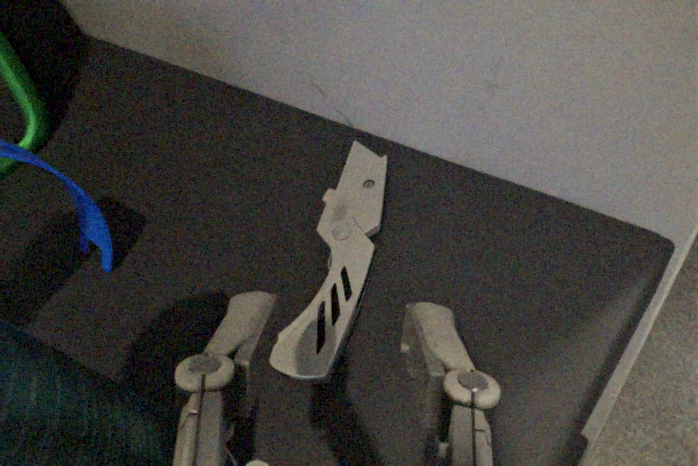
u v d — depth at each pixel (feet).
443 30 0.599
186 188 0.921
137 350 0.721
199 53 1.112
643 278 0.578
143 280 0.805
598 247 0.618
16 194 1.074
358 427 0.565
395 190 0.772
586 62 0.507
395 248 0.703
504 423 0.525
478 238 0.675
